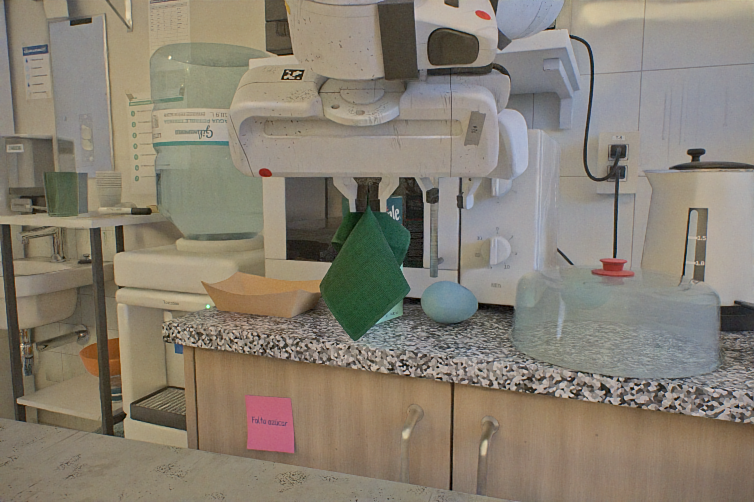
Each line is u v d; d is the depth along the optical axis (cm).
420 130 39.8
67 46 160.6
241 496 42.5
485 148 40.5
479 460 62.5
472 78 37.9
